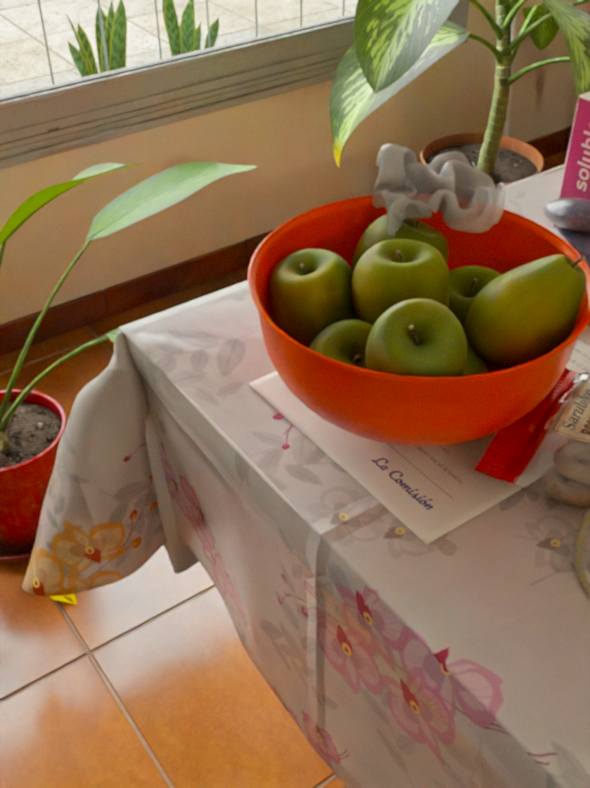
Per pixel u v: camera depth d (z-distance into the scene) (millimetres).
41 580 938
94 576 932
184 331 817
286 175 2276
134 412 864
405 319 600
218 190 2180
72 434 870
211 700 1392
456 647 562
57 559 924
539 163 2201
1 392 1622
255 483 687
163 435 865
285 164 2256
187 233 2192
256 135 2161
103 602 1533
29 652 1459
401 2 1728
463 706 548
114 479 886
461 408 605
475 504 656
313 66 2151
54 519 910
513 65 2350
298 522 653
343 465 686
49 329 2093
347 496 663
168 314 836
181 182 1415
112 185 2009
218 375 772
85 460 870
